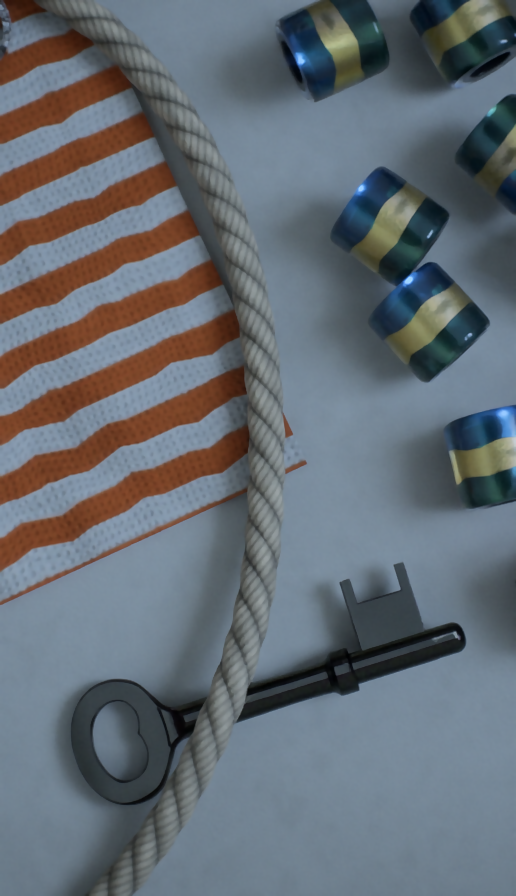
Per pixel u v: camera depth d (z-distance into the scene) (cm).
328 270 39.0
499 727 38.1
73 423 38.5
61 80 39.2
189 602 38.3
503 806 38.0
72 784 37.9
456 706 38.2
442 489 38.6
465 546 38.5
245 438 38.5
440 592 38.4
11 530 38.2
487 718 38.2
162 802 36.8
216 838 37.8
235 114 39.4
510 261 39.1
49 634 38.2
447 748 38.1
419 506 38.6
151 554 38.4
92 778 37.5
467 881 37.8
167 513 38.3
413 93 39.5
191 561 38.4
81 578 38.3
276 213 39.2
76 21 38.7
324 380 38.8
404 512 38.6
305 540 38.5
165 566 38.4
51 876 37.7
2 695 38.1
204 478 38.4
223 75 39.4
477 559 38.5
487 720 38.2
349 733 38.1
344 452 38.7
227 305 38.8
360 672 37.4
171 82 38.7
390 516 38.5
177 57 39.5
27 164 39.0
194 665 38.2
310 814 37.9
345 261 39.1
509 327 39.0
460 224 39.2
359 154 39.3
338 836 37.9
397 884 37.8
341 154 39.3
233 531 38.5
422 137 39.4
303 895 37.7
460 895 37.8
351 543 38.5
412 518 38.5
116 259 38.8
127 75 38.8
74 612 38.2
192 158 38.5
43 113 39.1
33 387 38.5
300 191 39.2
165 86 38.5
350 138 39.3
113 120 39.1
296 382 38.8
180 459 38.4
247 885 37.7
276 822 37.9
